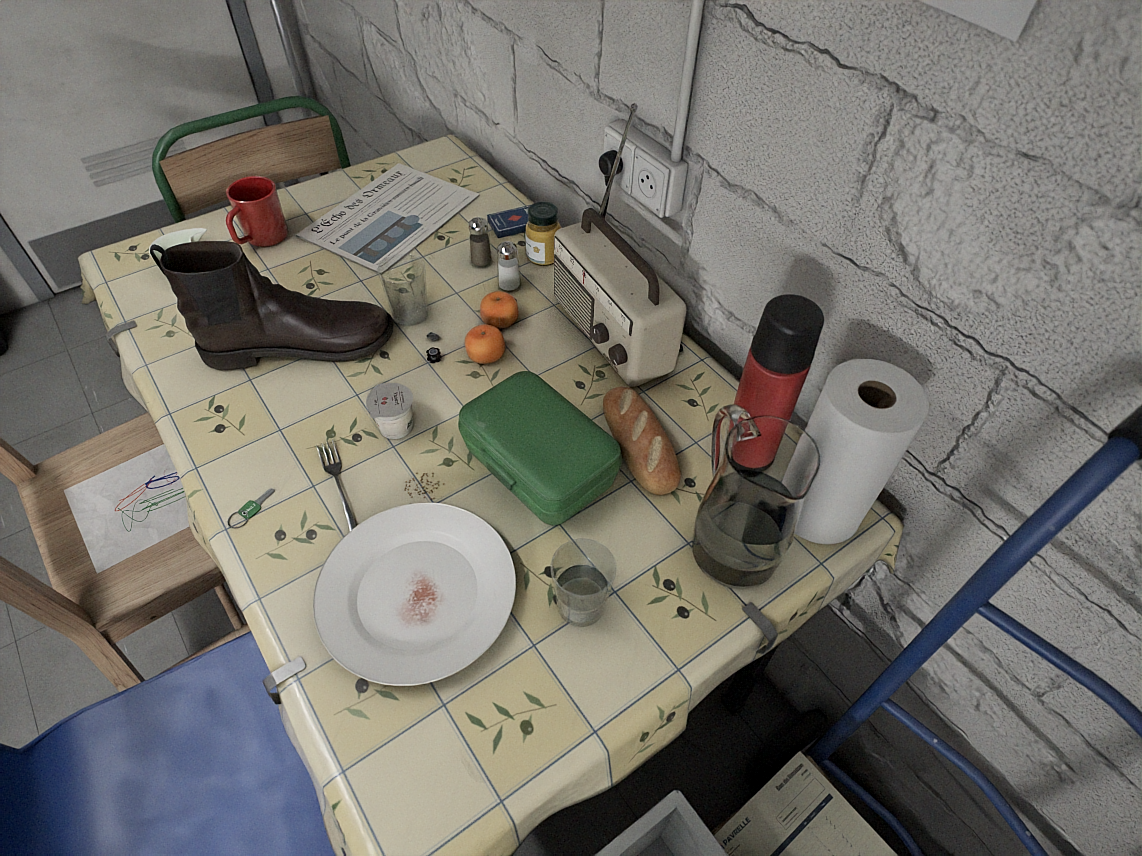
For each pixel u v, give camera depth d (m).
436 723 0.795
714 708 1.544
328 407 1.079
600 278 1.056
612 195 1.254
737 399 0.950
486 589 0.883
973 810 1.190
